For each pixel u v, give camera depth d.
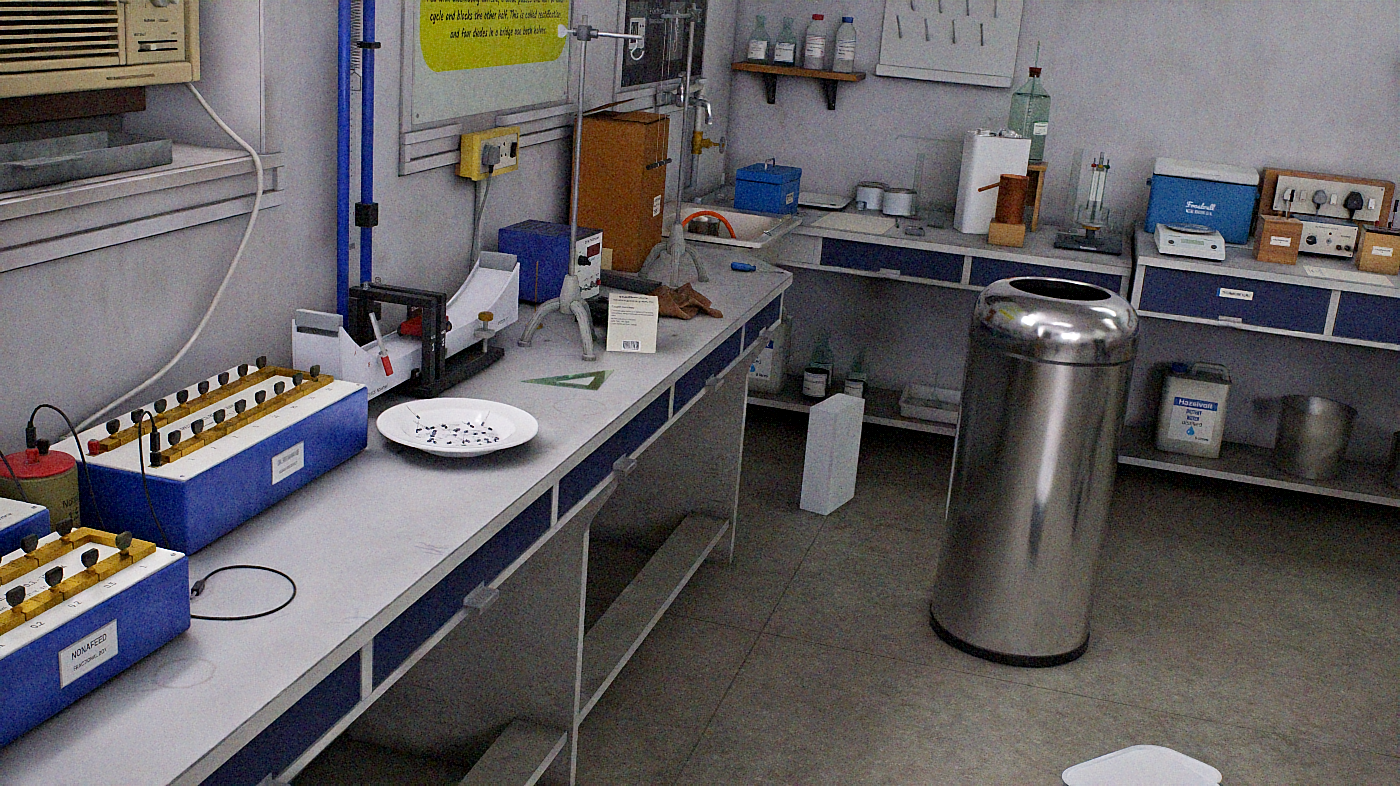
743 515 3.769
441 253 2.667
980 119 4.345
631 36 2.356
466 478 1.858
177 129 2.065
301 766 1.390
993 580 3.011
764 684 2.876
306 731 1.391
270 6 1.991
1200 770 2.328
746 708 2.776
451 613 1.701
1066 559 2.981
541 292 2.794
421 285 2.606
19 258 1.582
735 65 4.344
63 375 1.702
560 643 2.375
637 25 3.544
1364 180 3.996
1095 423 2.900
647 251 3.253
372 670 1.516
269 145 2.043
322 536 1.639
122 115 2.086
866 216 4.223
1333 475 4.072
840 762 2.609
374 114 2.340
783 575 3.410
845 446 3.829
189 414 1.721
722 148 4.150
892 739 2.704
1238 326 3.640
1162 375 4.388
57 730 1.199
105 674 1.266
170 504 1.526
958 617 3.088
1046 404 2.877
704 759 2.583
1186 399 4.155
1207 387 4.129
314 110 2.159
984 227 4.081
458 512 1.743
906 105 4.397
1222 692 2.995
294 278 2.178
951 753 2.670
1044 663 3.042
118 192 1.729
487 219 2.848
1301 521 4.062
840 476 3.843
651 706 2.754
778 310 3.315
